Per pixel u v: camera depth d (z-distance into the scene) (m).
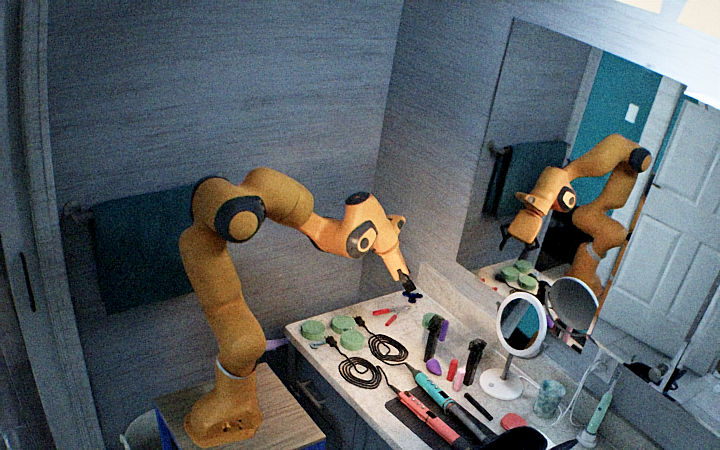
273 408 1.787
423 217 2.090
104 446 2.042
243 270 2.059
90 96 1.335
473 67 1.704
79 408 1.875
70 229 1.521
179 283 1.798
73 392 1.826
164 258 1.704
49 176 1.371
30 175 1.333
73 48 1.218
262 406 1.783
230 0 1.432
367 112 2.001
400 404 1.726
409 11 1.798
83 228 1.549
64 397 1.867
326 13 1.654
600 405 1.686
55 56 1.196
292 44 1.651
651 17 1.275
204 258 1.291
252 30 1.537
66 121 1.329
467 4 1.631
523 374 1.960
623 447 1.764
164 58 1.415
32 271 1.541
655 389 1.642
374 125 2.057
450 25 1.705
